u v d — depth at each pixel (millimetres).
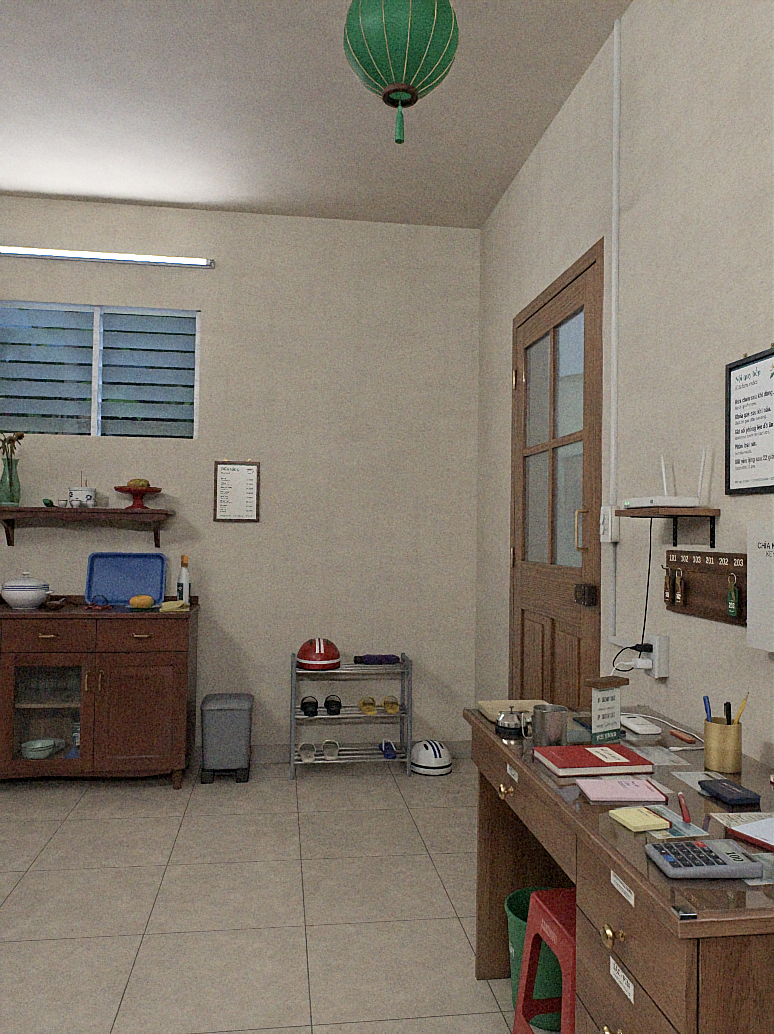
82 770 3629
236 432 4193
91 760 3635
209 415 4175
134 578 4075
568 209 3038
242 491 4184
